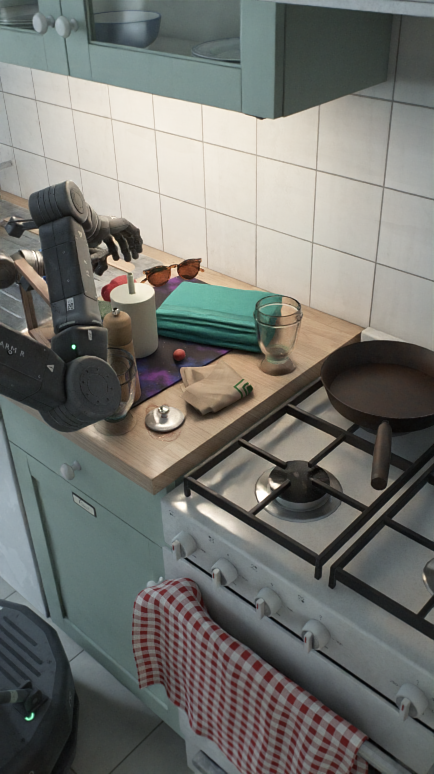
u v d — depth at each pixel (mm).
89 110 1814
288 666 1129
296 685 1054
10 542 1846
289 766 1128
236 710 1172
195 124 1595
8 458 1610
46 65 1372
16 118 2039
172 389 1363
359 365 1402
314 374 1433
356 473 1223
